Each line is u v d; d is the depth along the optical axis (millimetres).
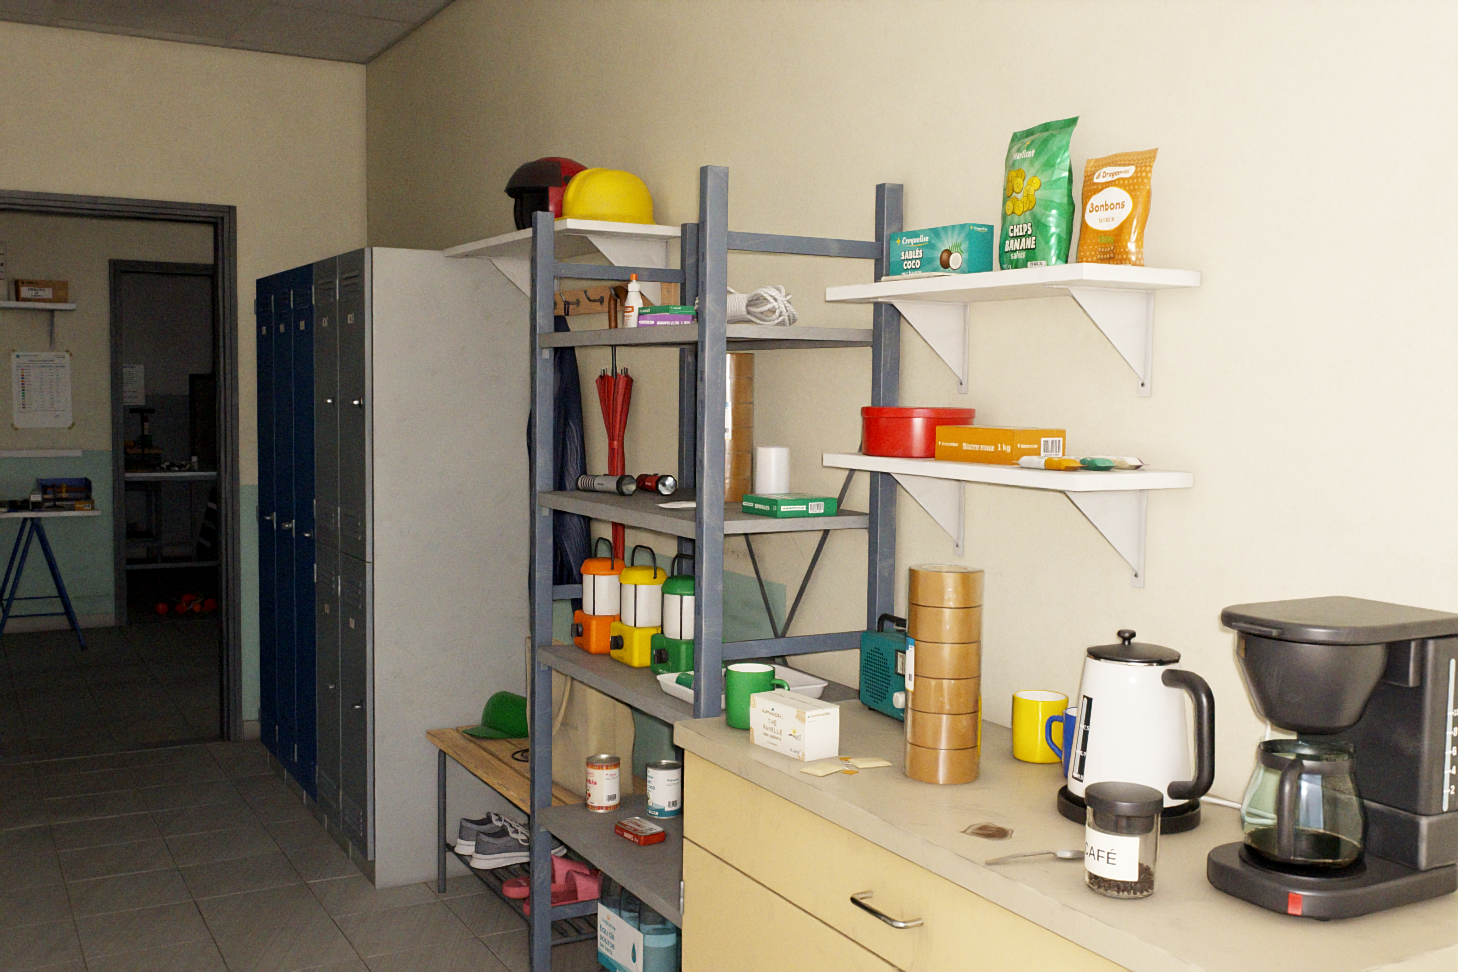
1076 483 1896
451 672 4086
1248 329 1915
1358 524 1773
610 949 3105
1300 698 1506
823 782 2002
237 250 5529
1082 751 1837
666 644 2779
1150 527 2078
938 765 1997
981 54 2385
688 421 3251
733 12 3112
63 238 7959
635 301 3069
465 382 4046
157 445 11367
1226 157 1940
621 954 3060
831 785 1988
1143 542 2084
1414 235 1697
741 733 2278
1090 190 2048
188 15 4986
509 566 4148
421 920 3803
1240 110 1918
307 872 4161
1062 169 2119
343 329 4104
